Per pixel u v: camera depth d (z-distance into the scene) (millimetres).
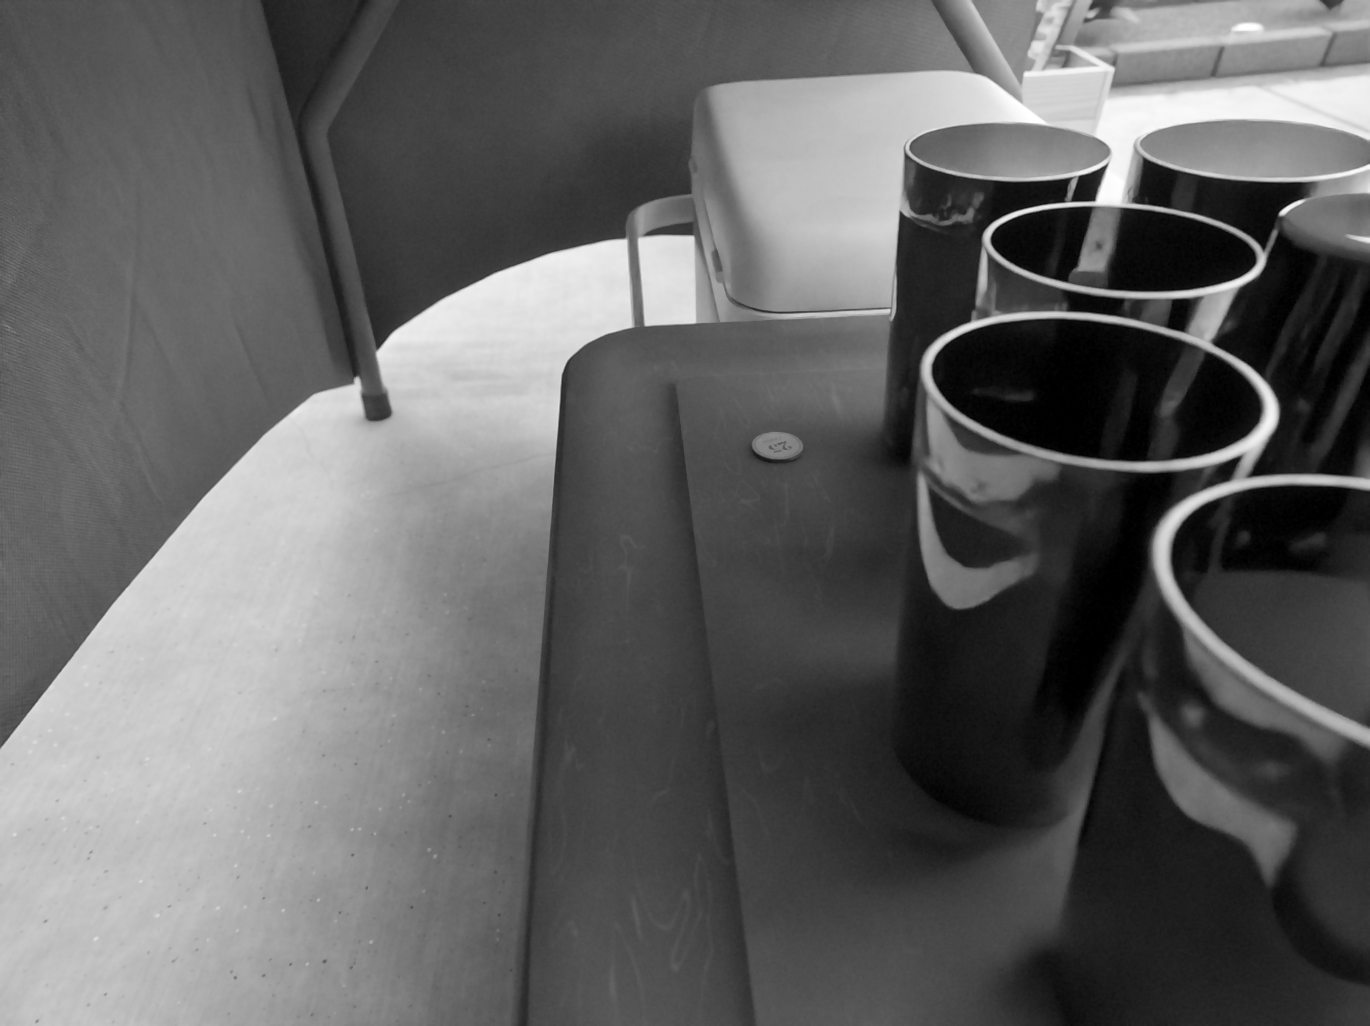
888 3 955
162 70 728
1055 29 1240
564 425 471
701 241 817
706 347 540
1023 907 269
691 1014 250
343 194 1008
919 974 254
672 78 959
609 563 383
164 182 706
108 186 634
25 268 543
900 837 286
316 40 954
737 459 449
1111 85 2091
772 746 313
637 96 964
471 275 1022
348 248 957
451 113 971
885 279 587
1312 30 2089
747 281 596
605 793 295
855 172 650
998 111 752
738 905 270
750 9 944
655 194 991
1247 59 2080
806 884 274
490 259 1015
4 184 538
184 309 708
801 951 259
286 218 934
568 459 445
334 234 944
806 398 494
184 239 723
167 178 711
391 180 997
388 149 986
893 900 270
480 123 972
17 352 527
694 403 492
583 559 386
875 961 257
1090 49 2091
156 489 639
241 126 856
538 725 321
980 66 887
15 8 572
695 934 266
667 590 380
